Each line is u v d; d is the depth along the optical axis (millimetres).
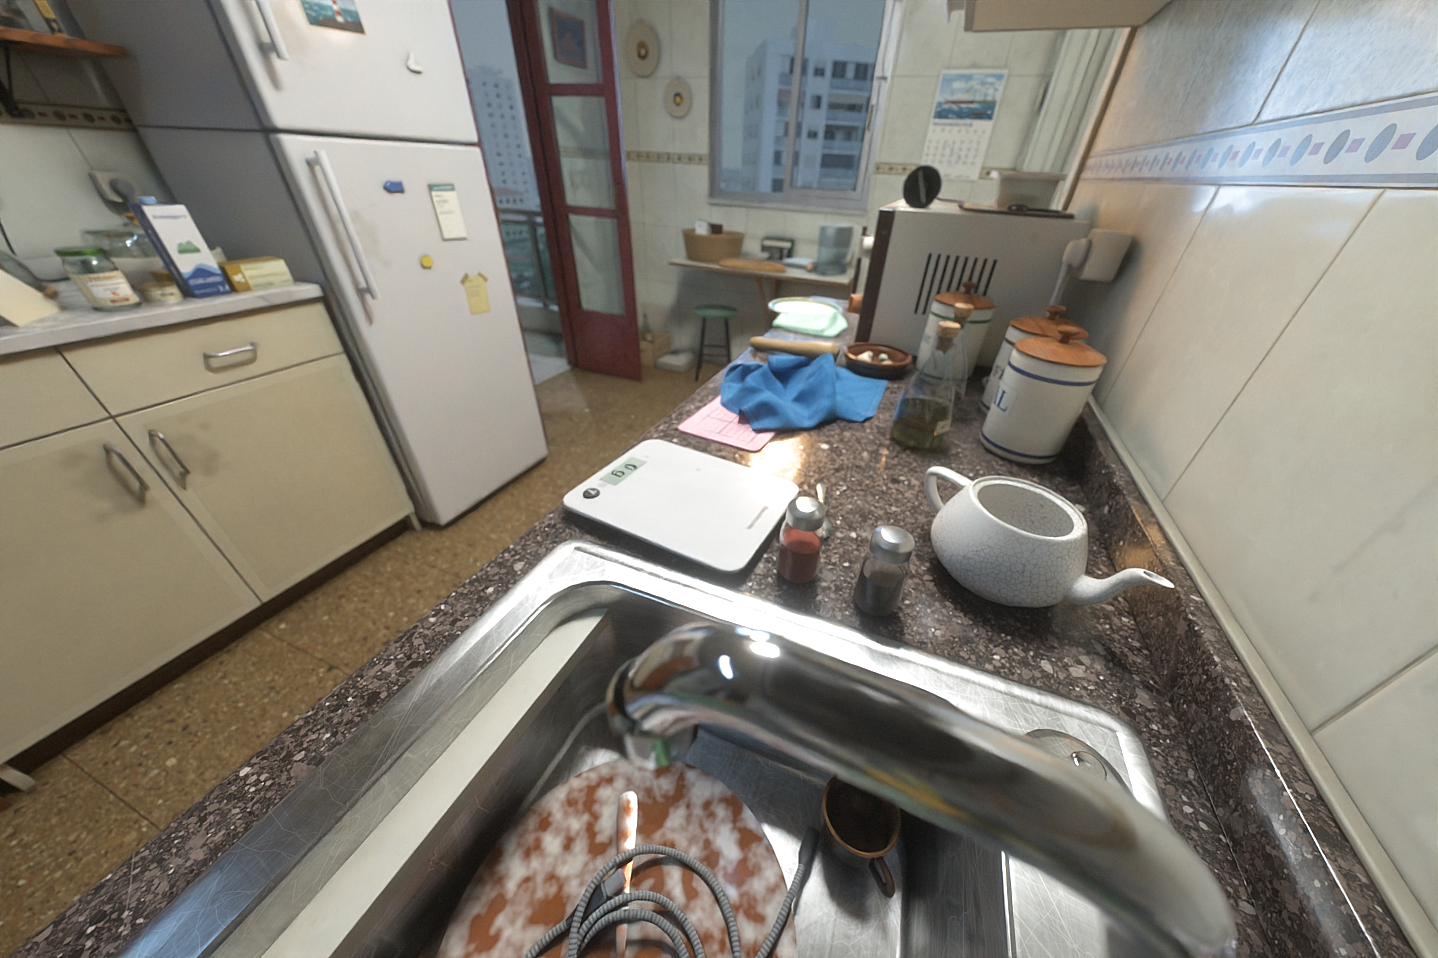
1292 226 385
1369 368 290
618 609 433
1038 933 235
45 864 931
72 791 1036
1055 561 373
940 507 482
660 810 409
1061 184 1843
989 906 259
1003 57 2123
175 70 1095
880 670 356
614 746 462
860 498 548
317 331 1317
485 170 1726
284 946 242
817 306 1284
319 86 1127
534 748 419
